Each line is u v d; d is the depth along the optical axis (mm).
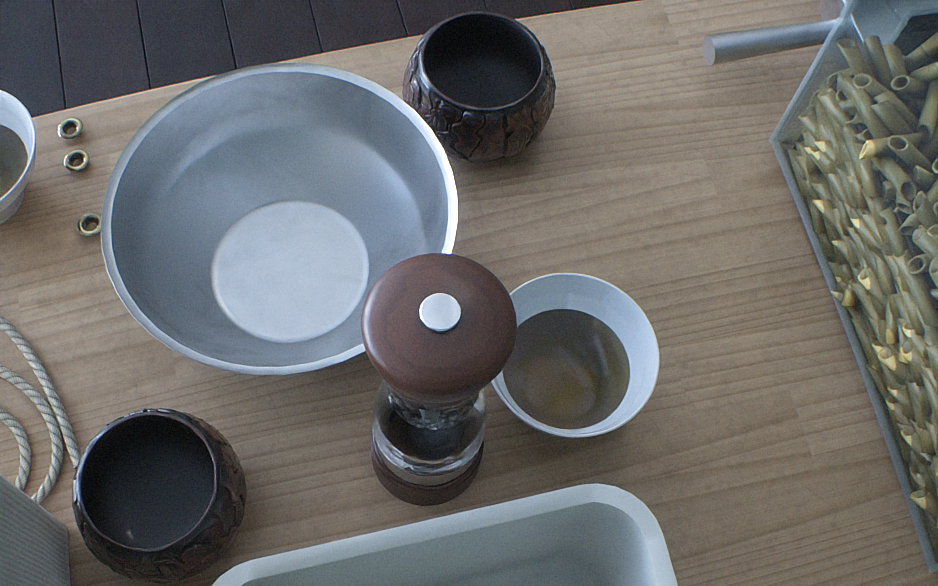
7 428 582
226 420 584
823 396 591
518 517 478
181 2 1521
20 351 594
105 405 586
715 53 621
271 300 601
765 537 568
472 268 414
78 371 591
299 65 562
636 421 585
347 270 607
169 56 1494
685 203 623
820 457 581
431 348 401
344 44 1500
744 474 578
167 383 589
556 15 661
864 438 584
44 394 587
